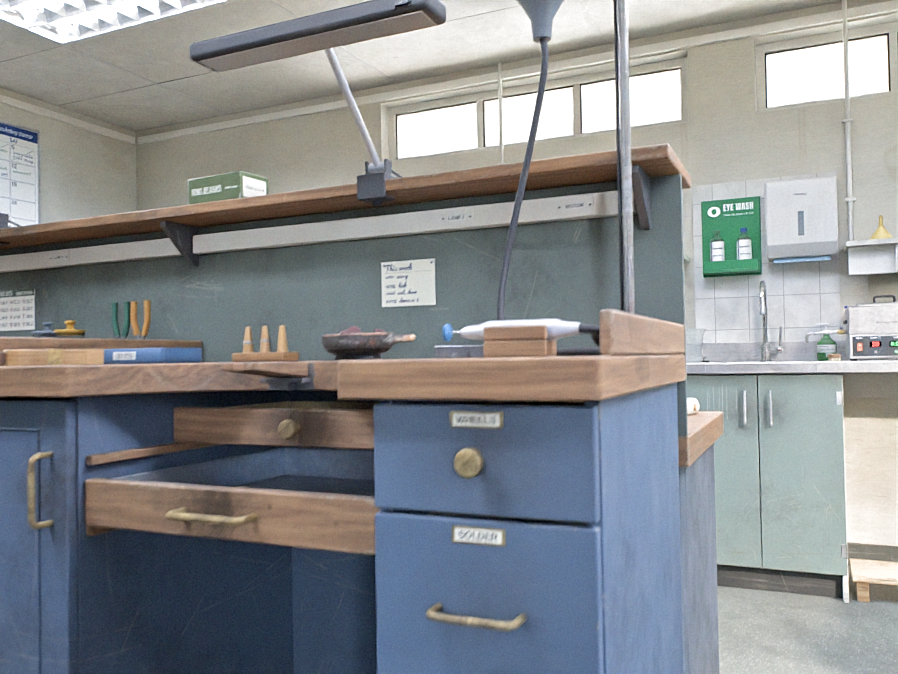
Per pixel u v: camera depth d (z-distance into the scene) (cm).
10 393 112.8
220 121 491.5
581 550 80.5
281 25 124.3
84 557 114.2
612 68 395.1
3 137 433.5
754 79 360.1
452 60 407.1
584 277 138.9
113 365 114.7
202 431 127.7
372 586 151.9
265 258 168.3
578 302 139.3
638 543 97.8
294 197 150.2
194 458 135.2
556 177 133.5
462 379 83.0
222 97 457.7
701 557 159.5
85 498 114.1
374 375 87.5
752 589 308.8
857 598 292.1
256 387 121.2
